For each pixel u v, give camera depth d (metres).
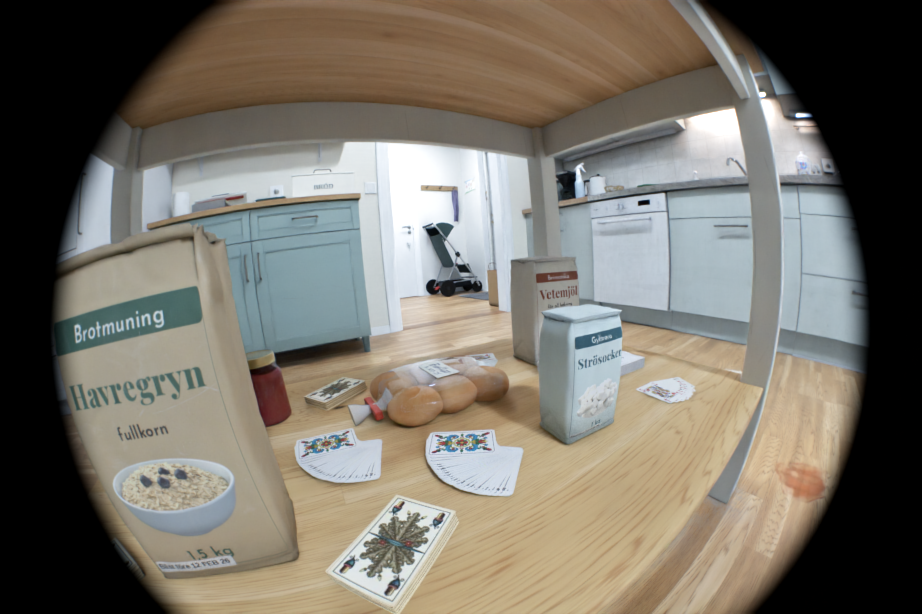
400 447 0.353
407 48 0.360
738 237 1.124
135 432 0.110
